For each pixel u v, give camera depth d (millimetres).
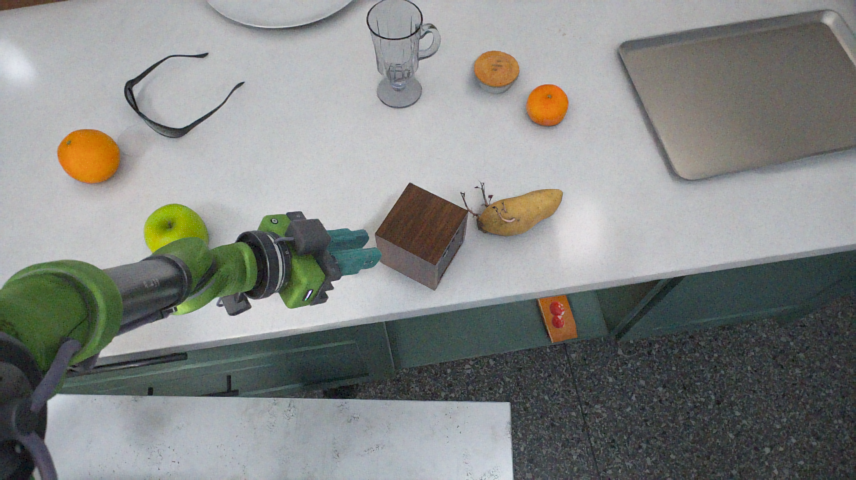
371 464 669
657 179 856
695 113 907
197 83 928
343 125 895
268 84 928
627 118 904
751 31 979
